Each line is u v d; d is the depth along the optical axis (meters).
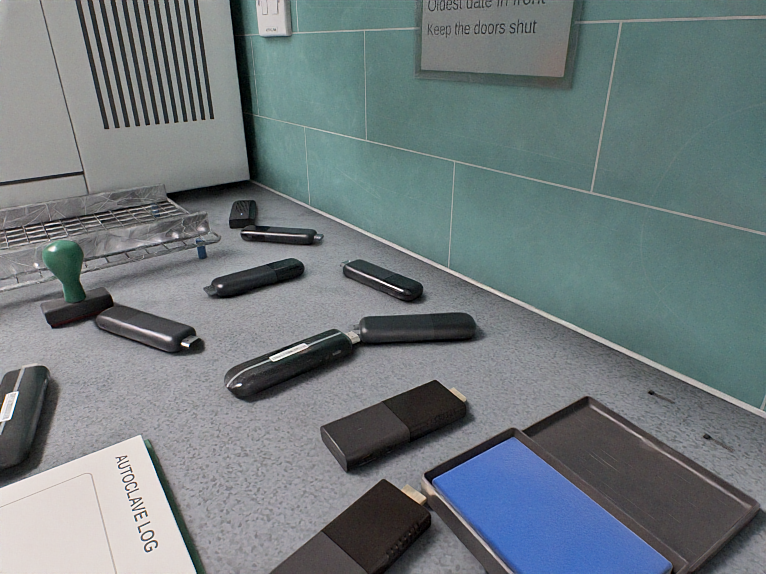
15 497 0.264
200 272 0.553
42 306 0.448
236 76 0.795
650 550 0.232
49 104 0.661
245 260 0.583
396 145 0.566
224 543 0.252
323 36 0.621
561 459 0.298
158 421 0.335
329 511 0.270
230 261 0.581
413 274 0.545
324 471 0.295
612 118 0.364
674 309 0.365
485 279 0.511
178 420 0.336
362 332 0.414
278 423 0.333
